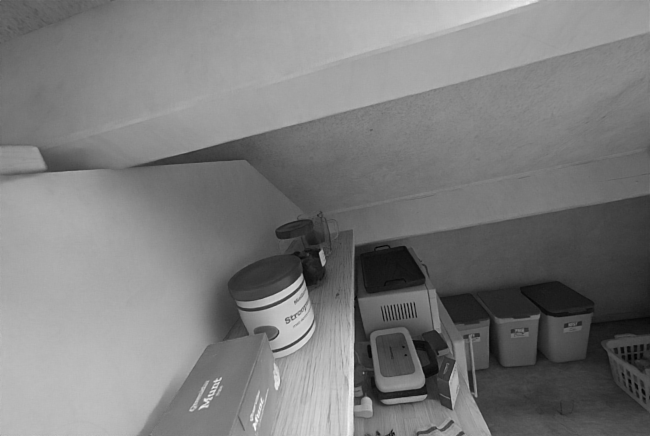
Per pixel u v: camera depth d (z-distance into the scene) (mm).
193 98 190
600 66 449
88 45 242
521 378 1579
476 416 676
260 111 209
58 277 199
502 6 158
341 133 529
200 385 210
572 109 571
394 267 1190
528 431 1309
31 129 221
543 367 1614
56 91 230
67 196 215
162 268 296
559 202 939
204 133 225
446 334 1064
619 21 176
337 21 183
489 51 184
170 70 206
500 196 988
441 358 874
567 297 1577
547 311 1537
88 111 212
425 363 869
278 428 225
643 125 705
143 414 242
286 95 196
